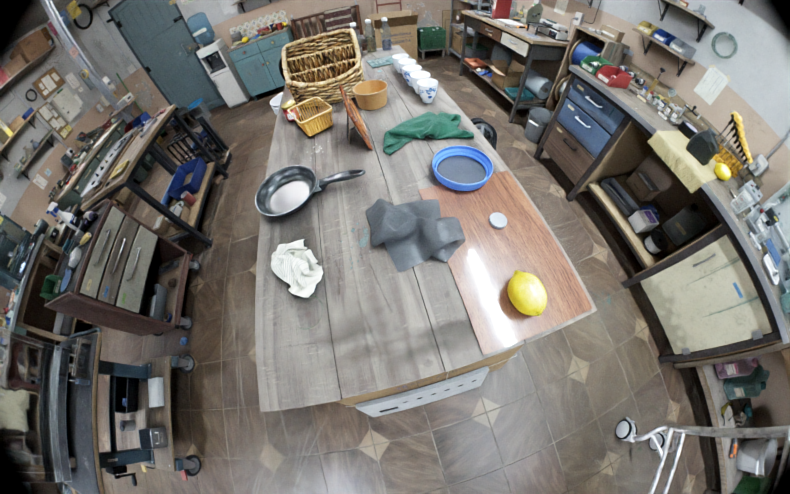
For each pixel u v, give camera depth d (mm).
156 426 732
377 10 2267
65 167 1199
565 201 1503
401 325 457
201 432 903
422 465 845
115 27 1176
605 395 891
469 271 500
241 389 1036
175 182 1511
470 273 497
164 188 1982
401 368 416
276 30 2115
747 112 424
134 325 886
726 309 525
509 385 990
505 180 625
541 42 1297
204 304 1291
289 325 469
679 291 784
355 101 914
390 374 412
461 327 446
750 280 409
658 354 929
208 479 771
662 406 782
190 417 941
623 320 1063
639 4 722
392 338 445
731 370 535
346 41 852
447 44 2930
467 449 866
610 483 656
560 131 1368
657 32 675
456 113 816
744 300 436
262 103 2638
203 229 1611
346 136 782
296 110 841
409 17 2189
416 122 768
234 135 2292
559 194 1536
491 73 2140
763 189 455
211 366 1095
